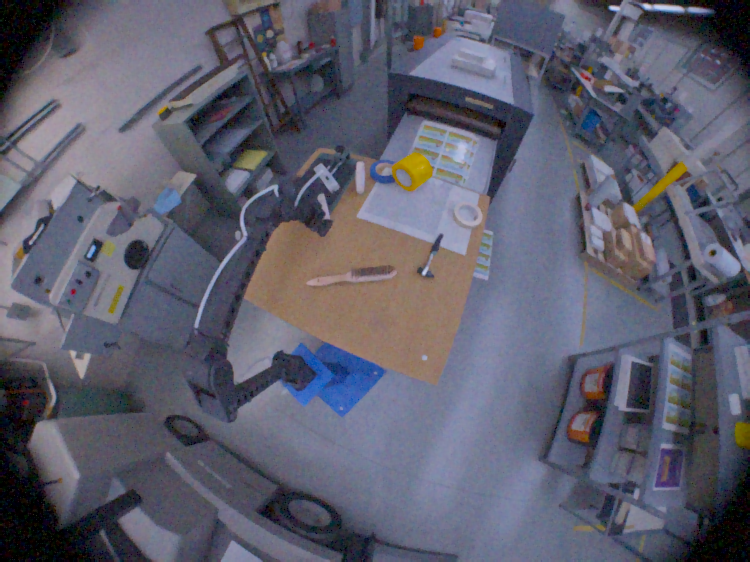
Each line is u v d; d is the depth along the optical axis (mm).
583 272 1809
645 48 2513
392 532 1023
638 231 1468
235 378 1494
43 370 558
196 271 1487
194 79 1199
